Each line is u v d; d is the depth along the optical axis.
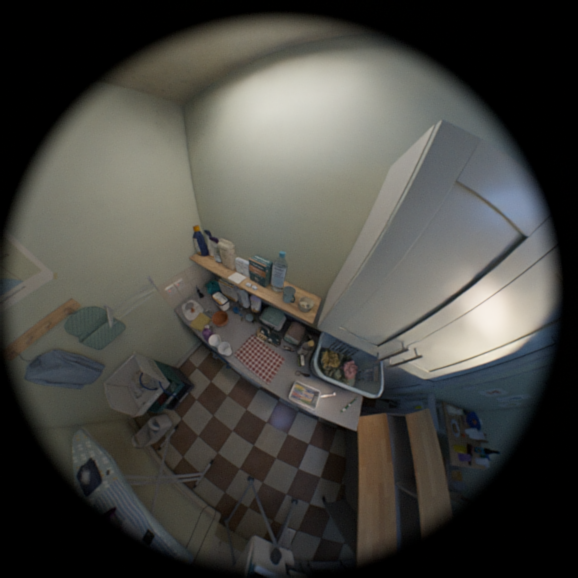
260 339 0.838
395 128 0.136
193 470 0.528
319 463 0.726
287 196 0.458
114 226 0.345
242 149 0.369
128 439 0.433
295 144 0.295
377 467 0.354
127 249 0.458
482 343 0.130
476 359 0.149
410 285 0.211
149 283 0.677
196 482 0.447
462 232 0.095
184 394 0.994
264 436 0.917
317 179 0.359
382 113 0.124
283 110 0.214
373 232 0.247
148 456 0.440
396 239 0.175
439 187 0.084
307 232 0.532
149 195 0.430
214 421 0.938
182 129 0.330
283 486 0.553
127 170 0.265
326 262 0.583
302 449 0.840
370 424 0.581
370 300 0.298
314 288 0.731
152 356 0.856
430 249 0.148
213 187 0.576
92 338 0.329
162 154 0.350
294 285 0.800
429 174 0.083
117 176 0.243
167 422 0.746
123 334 0.564
